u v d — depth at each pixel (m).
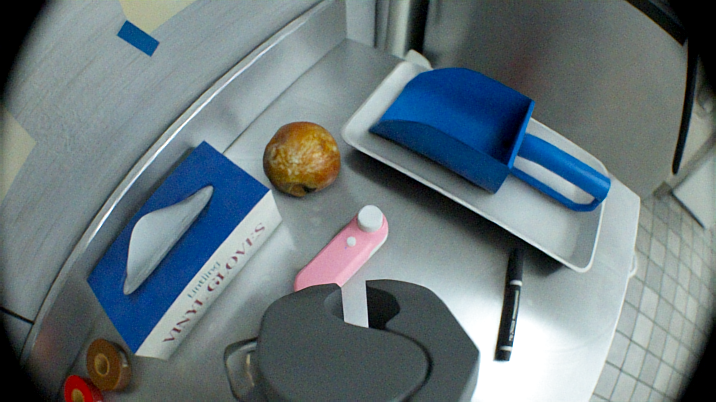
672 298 1.153
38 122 0.204
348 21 0.615
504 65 0.771
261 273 0.398
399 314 0.114
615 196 0.440
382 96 0.496
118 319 0.293
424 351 0.092
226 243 0.342
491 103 0.453
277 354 0.091
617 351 1.082
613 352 1.083
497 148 0.467
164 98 0.356
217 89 0.404
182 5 0.294
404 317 0.112
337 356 0.090
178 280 0.316
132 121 0.327
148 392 0.321
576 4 0.507
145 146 0.365
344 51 0.578
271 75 0.480
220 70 0.416
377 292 0.151
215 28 0.364
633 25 0.439
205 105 0.396
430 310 0.115
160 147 0.364
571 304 0.369
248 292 0.387
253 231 0.378
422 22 0.941
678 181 1.232
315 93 0.528
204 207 0.354
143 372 0.333
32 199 0.228
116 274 0.316
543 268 0.393
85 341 0.342
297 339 0.101
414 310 0.117
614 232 0.412
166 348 0.330
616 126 0.662
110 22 0.228
